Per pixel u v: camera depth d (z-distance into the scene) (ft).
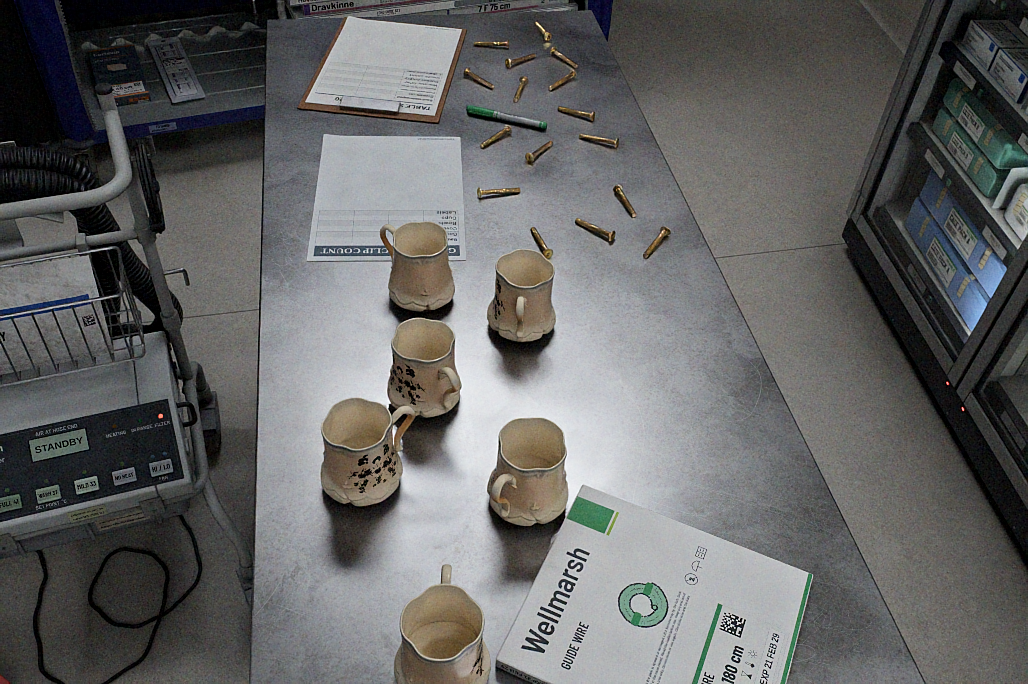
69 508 5.107
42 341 4.988
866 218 8.255
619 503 3.149
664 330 3.838
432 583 2.958
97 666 5.604
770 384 3.654
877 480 6.928
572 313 3.880
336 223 4.207
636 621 2.844
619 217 4.363
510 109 4.981
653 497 3.241
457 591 2.614
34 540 5.354
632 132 4.887
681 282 4.058
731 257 8.689
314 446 3.316
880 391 7.575
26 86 7.857
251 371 7.353
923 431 7.295
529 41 5.529
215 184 9.047
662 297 3.982
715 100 10.689
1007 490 6.514
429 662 2.466
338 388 3.516
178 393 5.824
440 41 5.439
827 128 10.393
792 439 3.461
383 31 5.488
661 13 12.179
